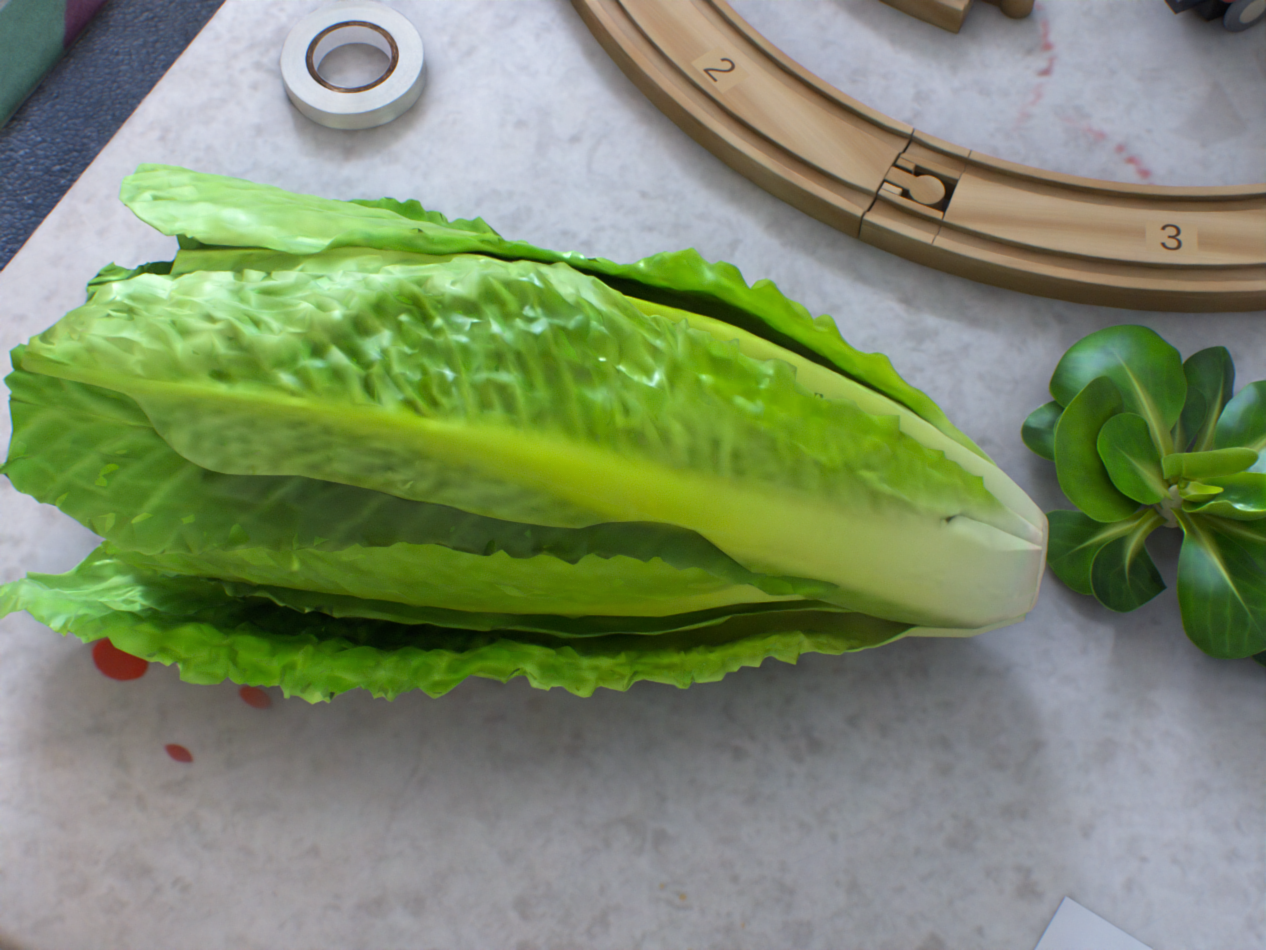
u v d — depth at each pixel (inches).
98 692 23.62
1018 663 23.79
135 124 27.43
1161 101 27.62
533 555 21.04
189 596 23.93
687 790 23.07
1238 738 23.35
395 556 21.75
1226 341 25.84
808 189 26.35
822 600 21.91
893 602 21.92
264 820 22.90
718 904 22.46
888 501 21.60
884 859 22.69
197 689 23.64
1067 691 23.62
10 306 26.09
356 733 23.39
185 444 20.91
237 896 22.50
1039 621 24.03
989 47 28.05
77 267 26.36
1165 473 23.81
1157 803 22.99
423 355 21.03
